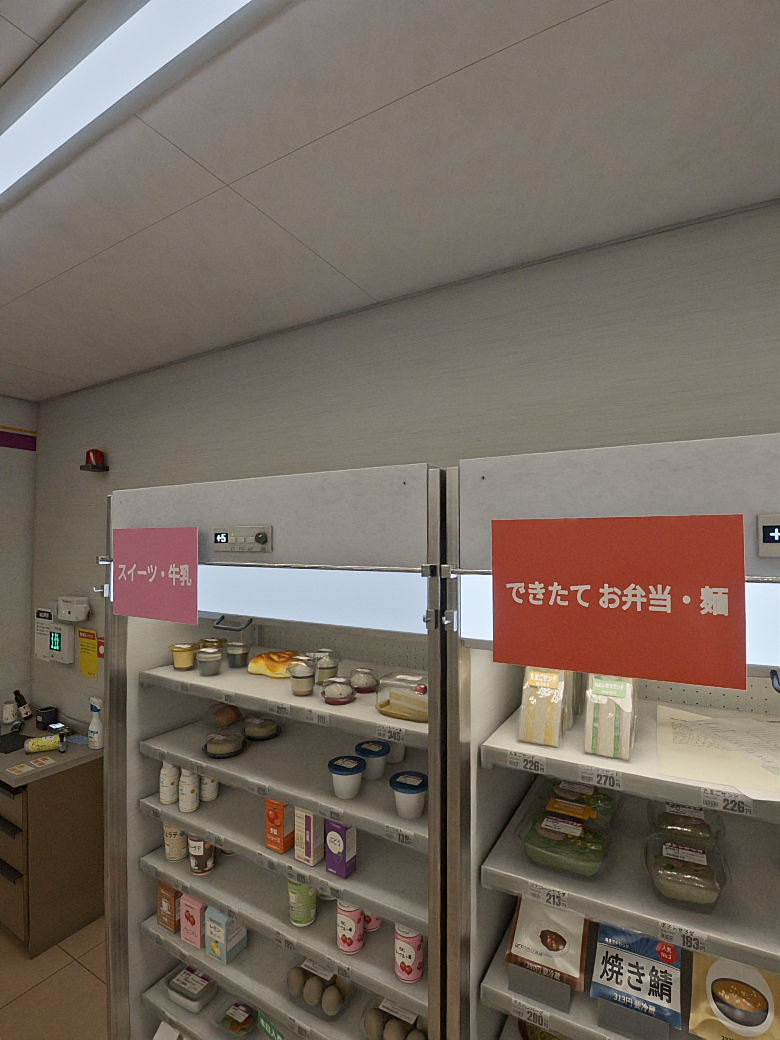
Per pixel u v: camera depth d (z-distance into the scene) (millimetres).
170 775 1243
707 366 1255
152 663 1308
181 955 1156
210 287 1640
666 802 881
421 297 1676
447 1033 736
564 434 1427
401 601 809
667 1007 711
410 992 868
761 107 926
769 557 565
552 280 1460
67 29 770
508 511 725
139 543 1106
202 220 1290
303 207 1245
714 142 1018
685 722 896
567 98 923
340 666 1338
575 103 934
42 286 1609
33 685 2868
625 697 780
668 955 752
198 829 1142
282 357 1979
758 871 773
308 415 1900
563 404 1432
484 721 853
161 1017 1187
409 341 1693
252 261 1489
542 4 750
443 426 1618
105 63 802
